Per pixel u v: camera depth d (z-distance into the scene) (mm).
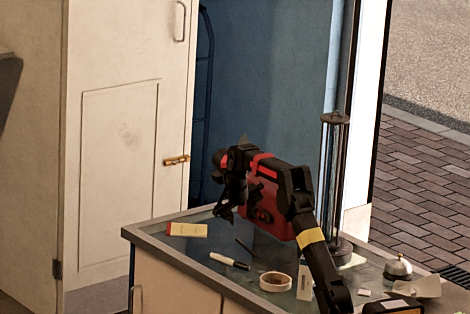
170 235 3942
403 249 6284
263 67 5802
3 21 5212
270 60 5759
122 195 5292
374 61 5675
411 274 3760
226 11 5926
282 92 5736
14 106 5259
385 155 7522
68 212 5138
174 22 5200
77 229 5192
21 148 5274
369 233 6442
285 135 5771
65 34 4899
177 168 5442
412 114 8268
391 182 7117
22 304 5494
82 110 5029
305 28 5556
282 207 3442
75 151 5071
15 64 5198
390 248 6290
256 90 5865
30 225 5327
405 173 7264
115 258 5364
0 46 5128
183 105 5360
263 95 5835
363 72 5650
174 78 5287
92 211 5215
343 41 5493
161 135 5332
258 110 5878
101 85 5058
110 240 5321
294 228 3439
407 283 3679
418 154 7575
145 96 5217
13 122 5287
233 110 6010
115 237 5334
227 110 6042
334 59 5509
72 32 4896
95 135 5112
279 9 5658
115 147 5195
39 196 5233
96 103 5068
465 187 7120
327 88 5534
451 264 6144
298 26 5587
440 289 3655
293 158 5757
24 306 5481
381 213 6693
